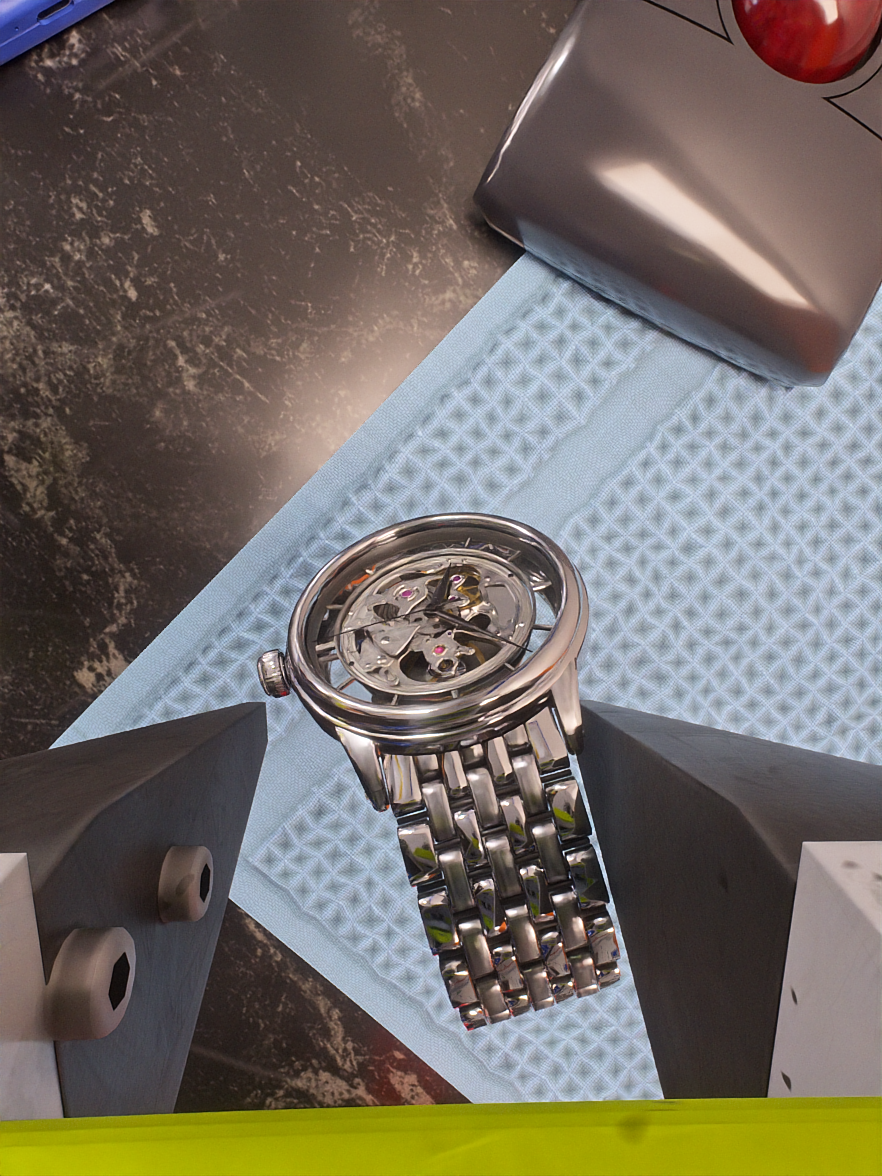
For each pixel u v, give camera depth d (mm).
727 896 53
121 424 220
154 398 220
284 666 98
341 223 221
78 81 212
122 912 54
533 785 83
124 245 216
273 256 220
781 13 186
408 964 239
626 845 79
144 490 222
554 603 103
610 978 86
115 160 214
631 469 232
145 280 217
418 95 220
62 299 216
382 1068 244
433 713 84
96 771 62
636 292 209
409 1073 245
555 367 228
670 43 190
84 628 224
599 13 191
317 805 232
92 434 219
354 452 224
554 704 86
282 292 221
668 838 65
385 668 94
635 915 76
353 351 225
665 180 193
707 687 241
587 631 93
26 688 223
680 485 234
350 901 235
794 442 237
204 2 213
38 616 222
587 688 237
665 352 230
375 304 224
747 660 241
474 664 97
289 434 225
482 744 86
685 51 190
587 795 97
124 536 223
